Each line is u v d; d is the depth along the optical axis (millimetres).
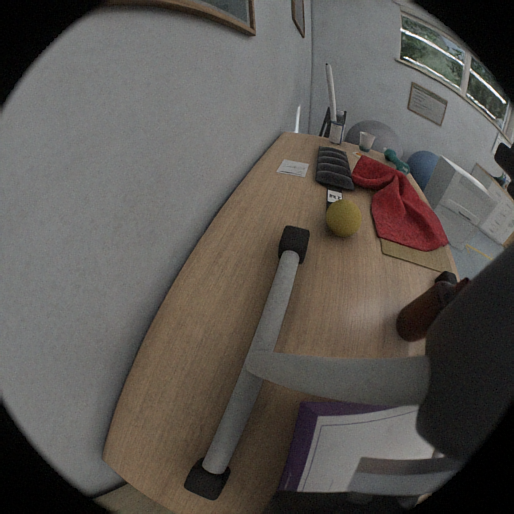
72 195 99
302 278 274
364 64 995
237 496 74
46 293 82
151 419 144
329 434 87
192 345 218
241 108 348
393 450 57
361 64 1013
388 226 324
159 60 108
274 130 648
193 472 81
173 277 300
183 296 264
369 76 1101
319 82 1442
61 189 84
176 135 208
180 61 135
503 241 947
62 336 96
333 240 316
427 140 1323
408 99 1066
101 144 109
